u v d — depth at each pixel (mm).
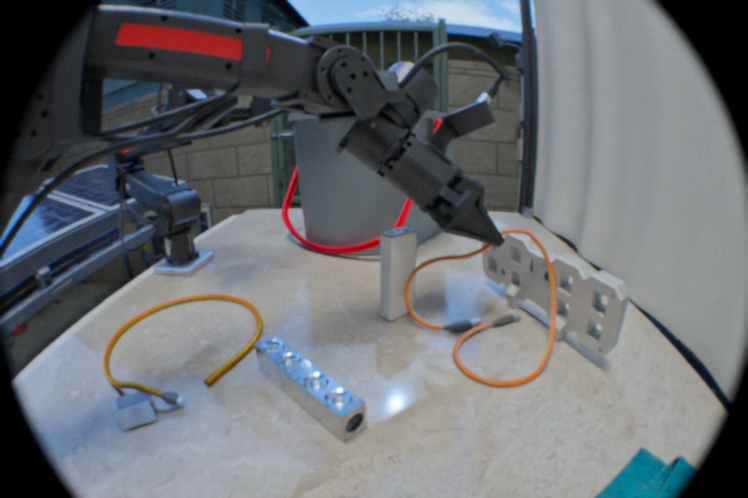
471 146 1888
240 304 459
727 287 235
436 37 1649
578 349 342
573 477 189
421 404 287
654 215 377
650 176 378
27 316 530
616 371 295
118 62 145
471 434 249
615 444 207
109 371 292
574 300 326
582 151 627
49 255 643
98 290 2255
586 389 279
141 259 2299
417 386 310
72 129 128
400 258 397
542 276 372
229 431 247
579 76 576
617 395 261
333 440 248
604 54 441
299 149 606
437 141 332
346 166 562
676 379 257
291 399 292
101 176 1222
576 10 501
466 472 213
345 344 376
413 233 401
